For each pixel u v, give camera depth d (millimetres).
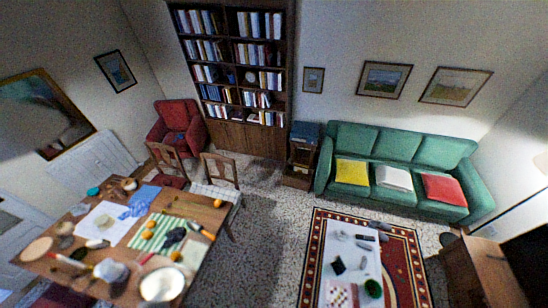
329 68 2241
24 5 1649
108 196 1798
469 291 1654
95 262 1394
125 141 2711
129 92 2640
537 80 1828
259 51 2033
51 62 1867
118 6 2327
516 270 1502
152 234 1514
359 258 1702
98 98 2300
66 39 1939
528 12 1553
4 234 1696
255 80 2338
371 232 1870
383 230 2339
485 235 2058
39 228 1904
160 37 2510
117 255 1428
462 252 1786
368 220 2432
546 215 1564
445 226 2376
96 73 2235
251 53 2073
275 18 1795
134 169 2923
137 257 1418
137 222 1614
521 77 1849
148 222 1541
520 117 1923
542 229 1387
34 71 1753
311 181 2727
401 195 2200
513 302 1438
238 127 2833
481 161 2285
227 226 1915
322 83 2357
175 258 1363
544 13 1535
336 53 2113
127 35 2484
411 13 1734
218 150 3374
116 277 1243
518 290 1492
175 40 2486
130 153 2815
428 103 2205
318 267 2049
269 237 2282
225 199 2040
